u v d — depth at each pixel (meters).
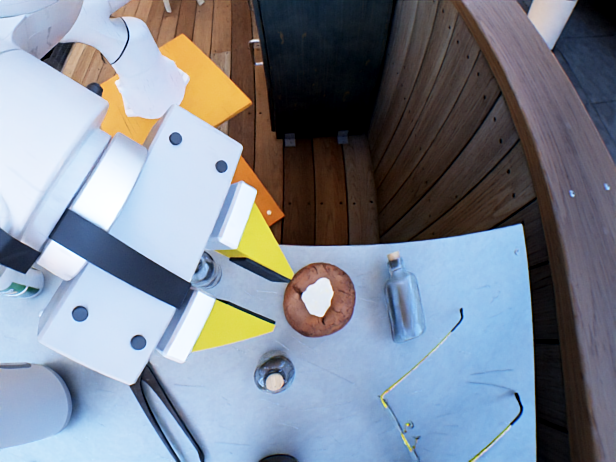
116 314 0.098
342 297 0.228
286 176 1.226
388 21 0.689
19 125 0.098
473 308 0.126
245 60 1.749
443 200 0.421
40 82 0.112
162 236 0.115
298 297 0.256
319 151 1.208
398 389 0.130
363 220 0.931
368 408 0.136
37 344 0.362
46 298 0.408
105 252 0.094
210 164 0.134
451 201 0.384
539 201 0.117
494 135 0.251
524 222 0.144
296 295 0.257
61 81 0.120
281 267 0.124
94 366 0.088
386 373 0.152
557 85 0.127
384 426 0.109
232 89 0.675
